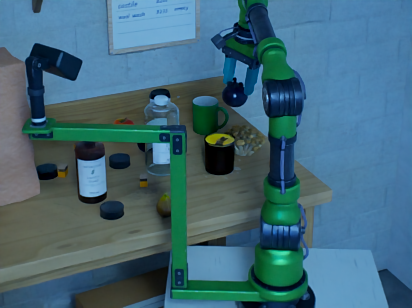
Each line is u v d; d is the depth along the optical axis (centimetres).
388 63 273.1
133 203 188.6
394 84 277.6
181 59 238.6
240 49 174.0
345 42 262.3
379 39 267.9
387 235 302.6
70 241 173.1
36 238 174.4
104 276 254.5
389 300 290.3
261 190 194.0
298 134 267.9
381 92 276.8
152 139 150.6
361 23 262.3
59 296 249.9
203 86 242.7
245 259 188.0
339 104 270.2
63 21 219.0
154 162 200.3
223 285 163.9
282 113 146.3
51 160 210.9
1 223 180.6
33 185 190.7
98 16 222.8
